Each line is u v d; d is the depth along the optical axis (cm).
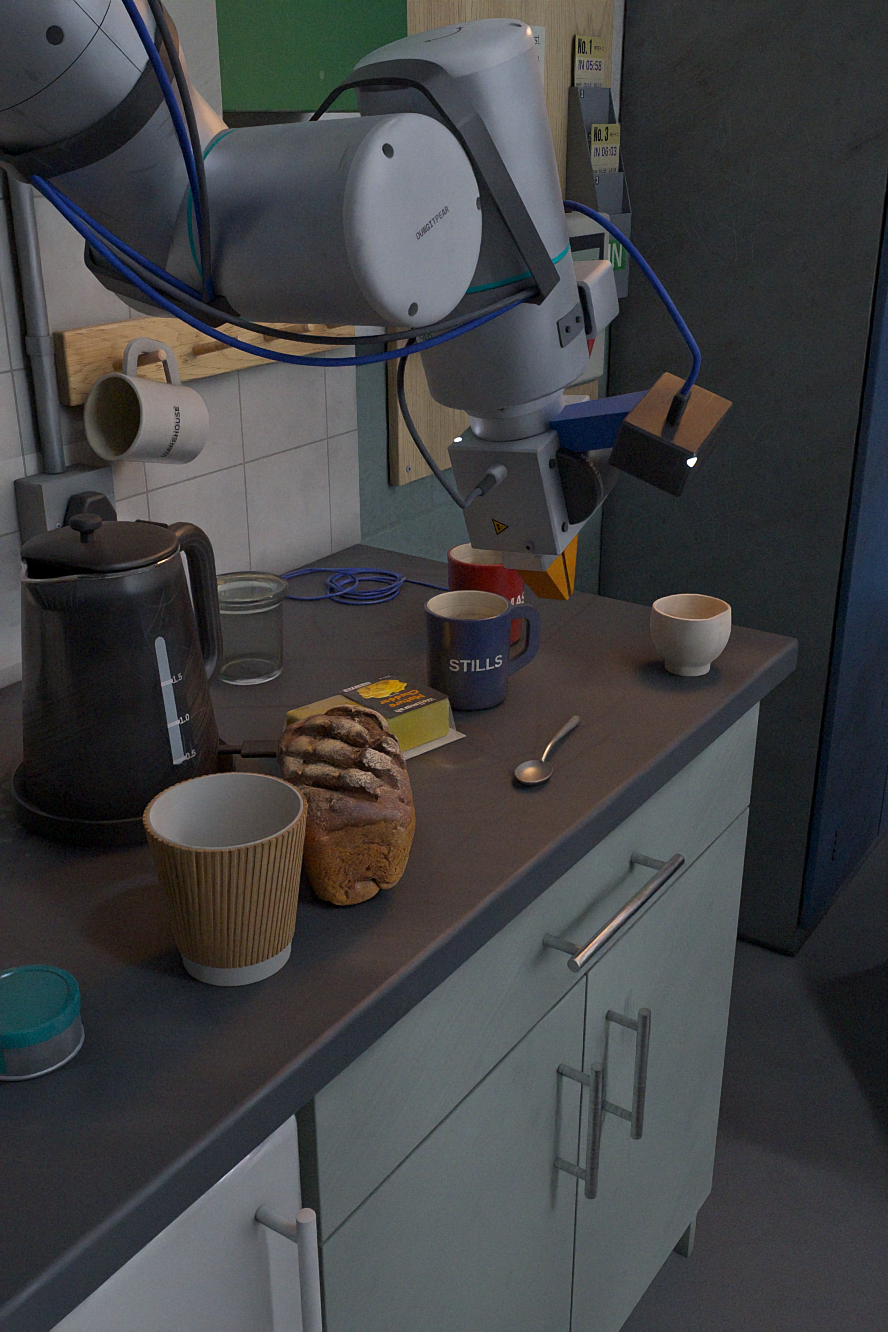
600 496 79.1
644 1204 148.3
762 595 216.8
